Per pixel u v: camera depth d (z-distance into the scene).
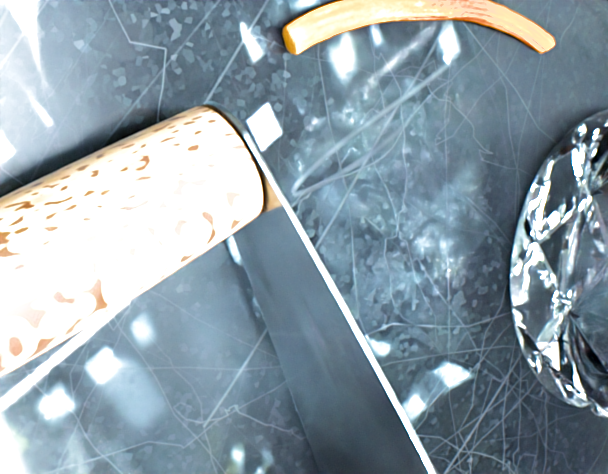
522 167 0.212
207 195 0.157
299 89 0.192
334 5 0.189
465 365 0.209
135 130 0.181
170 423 0.186
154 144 0.160
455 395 0.209
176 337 0.185
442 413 0.208
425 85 0.202
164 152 0.159
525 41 0.208
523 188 0.212
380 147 0.199
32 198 0.155
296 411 0.195
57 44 0.175
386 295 0.201
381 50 0.198
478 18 0.201
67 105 0.176
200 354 0.187
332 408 0.176
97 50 0.178
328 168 0.195
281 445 0.194
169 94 0.183
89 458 0.181
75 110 0.177
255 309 0.191
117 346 0.182
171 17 0.182
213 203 0.158
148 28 0.181
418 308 0.204
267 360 0.192
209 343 0.188
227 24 0.186
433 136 0.203
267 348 0.192
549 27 0.213
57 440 0.179
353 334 0.156
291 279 0.169
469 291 0.208
